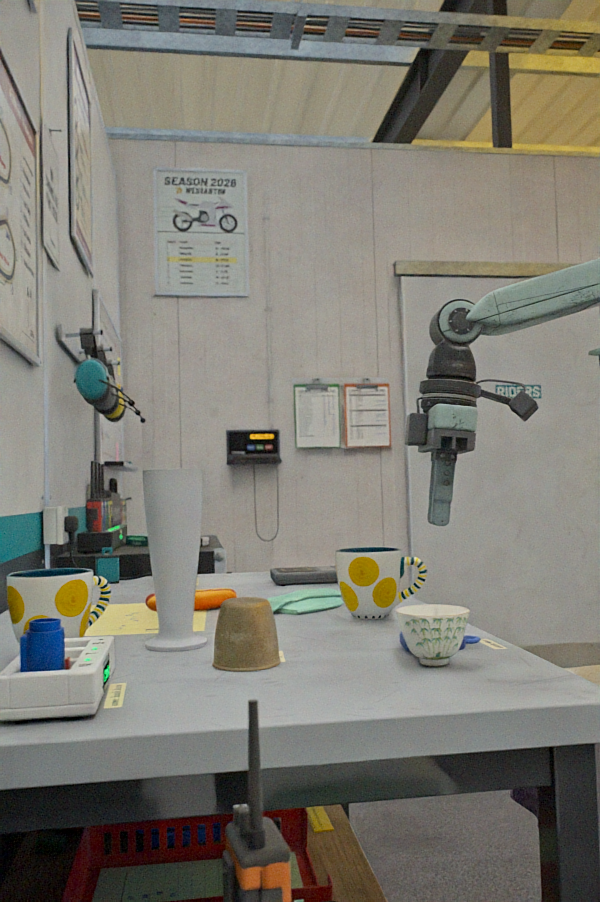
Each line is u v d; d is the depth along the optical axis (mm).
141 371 3647
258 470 3703
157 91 5934
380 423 3766
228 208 3737
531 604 3793
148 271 3675
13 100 1425
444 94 6090
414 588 1128
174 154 3719
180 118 6448
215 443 3679
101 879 1138
